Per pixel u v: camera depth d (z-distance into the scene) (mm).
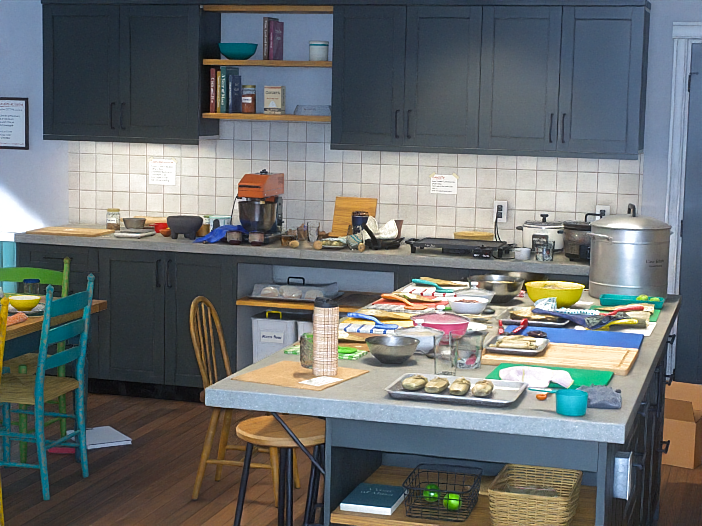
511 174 7634
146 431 7050
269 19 7728
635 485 4431
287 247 7440
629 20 7054
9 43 8433
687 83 7320
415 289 5587
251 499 5920
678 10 7290
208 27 7851
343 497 3812
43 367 5767
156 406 7608
